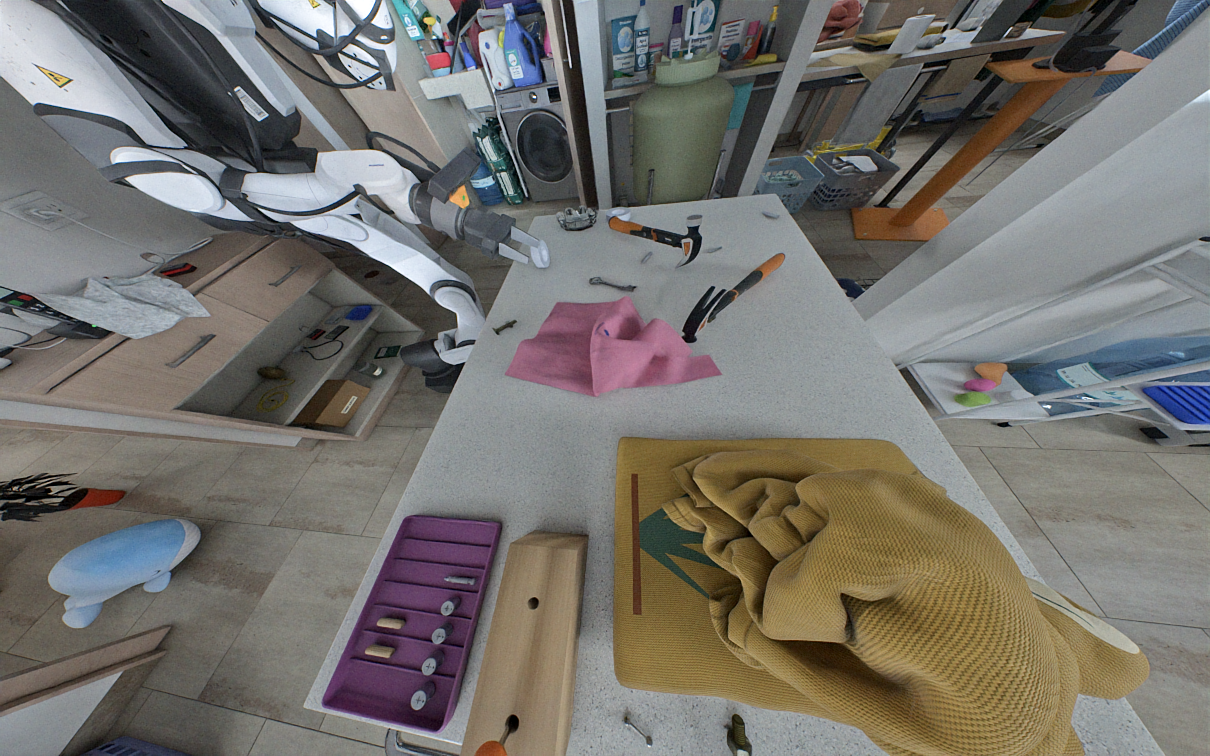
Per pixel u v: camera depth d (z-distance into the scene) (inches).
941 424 38.57
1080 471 33.36
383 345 59.22
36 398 23.24
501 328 19.98
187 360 28.26
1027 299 27.04
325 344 46.27
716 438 13.49
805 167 73.86
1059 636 4.69
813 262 20.37
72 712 28.72
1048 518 31.17
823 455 11.14
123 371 24.72
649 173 49.88
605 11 51.41
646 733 8.38
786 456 9.45
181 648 34.44
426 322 68.03
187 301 28.14
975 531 5.15
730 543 8.77
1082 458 34.11
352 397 48.52
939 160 83.11
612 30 51.54
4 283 25.35
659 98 41.51
